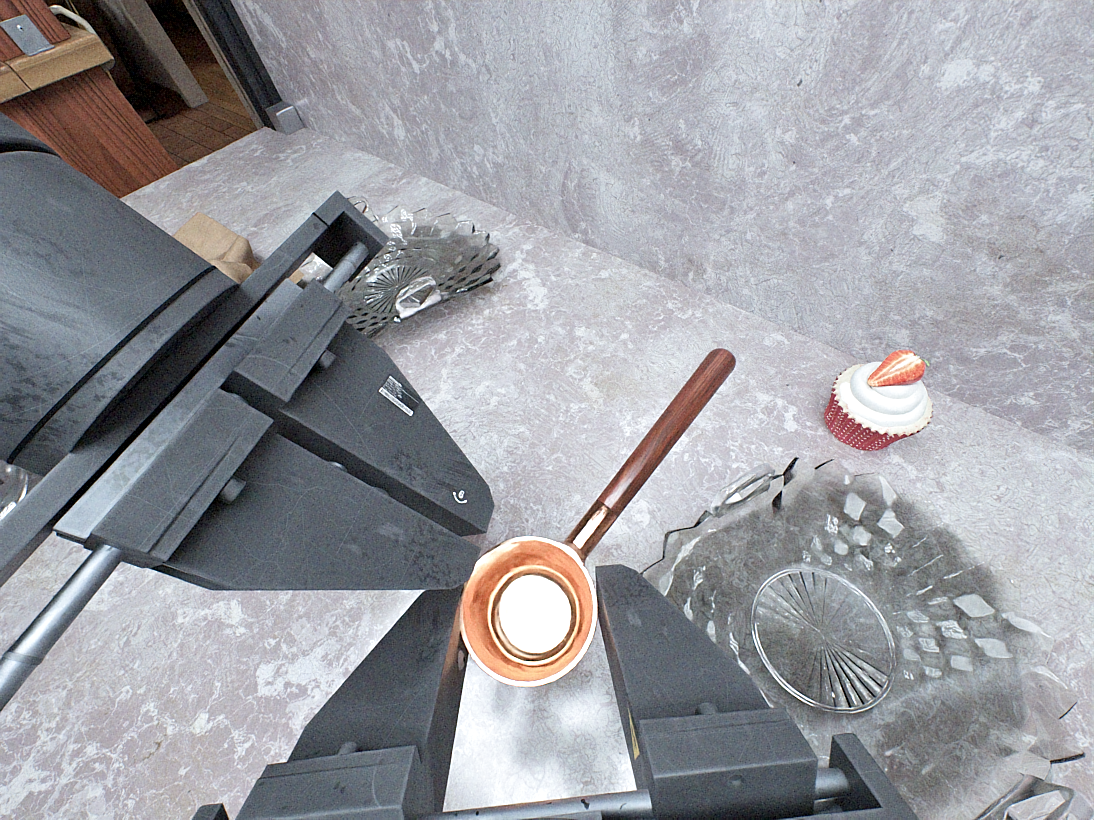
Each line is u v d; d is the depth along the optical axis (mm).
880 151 301
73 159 815
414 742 109
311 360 113
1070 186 256
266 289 115
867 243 344
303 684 310
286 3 604
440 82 520
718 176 384
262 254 603
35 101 751
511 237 570
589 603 173
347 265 141
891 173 305
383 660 136
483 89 485
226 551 96
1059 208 265
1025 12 226
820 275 385
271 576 101
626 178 445
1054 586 299
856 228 342
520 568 194
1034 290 299
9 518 75
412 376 457
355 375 128
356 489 119
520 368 449
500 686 298
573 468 382
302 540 107
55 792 290
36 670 333
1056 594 296
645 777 101
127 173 879
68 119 788
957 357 359
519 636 184
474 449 402
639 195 449
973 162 275
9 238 73
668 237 461
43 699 322
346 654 318
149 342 83
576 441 396
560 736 280
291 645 325
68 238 78
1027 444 355
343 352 127
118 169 866
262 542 101
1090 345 299
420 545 128
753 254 412
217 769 288
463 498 143
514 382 440
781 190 359
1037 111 245
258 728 299
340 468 129
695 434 388
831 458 364
